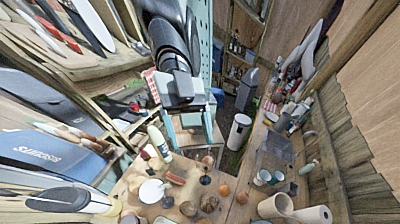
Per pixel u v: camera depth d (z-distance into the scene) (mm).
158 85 129
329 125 682
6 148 358
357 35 786
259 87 2393
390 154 401
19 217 287
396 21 686
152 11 109
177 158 581
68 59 722
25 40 686
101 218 404
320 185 628
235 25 1825
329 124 686
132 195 467
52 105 759
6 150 355
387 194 349
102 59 837
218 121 2081
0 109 479
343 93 693
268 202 471
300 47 1015
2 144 360
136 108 1281
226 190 535
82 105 859
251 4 1695
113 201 391
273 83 1143
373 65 646
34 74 796
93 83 786
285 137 885
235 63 2140
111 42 874
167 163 558
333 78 850
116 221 416
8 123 464
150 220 451
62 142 396
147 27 115
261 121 892
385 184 361
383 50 649
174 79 123
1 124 458
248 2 1636
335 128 629
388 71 565
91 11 807
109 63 844
